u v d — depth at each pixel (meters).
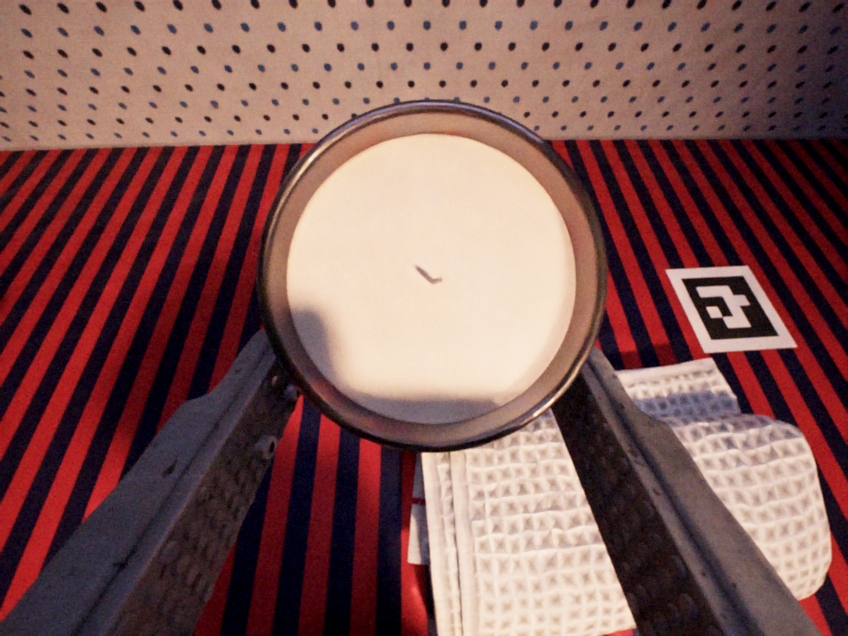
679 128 0.346
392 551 0.183
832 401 0.225
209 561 0.057
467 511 0.161
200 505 0.054
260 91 0.299
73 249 0.279
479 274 0.085
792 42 0.276
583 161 0.338
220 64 0.278
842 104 0.326
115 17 0.246
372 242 0.083
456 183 0.084
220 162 0.332
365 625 0.168
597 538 0.154
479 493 0.165
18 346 0.237
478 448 0.175
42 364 0.231
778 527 0.153
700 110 0.329
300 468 0.202
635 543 0.058
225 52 0.270
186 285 0.263
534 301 0.086
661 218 0.303
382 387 0.086
